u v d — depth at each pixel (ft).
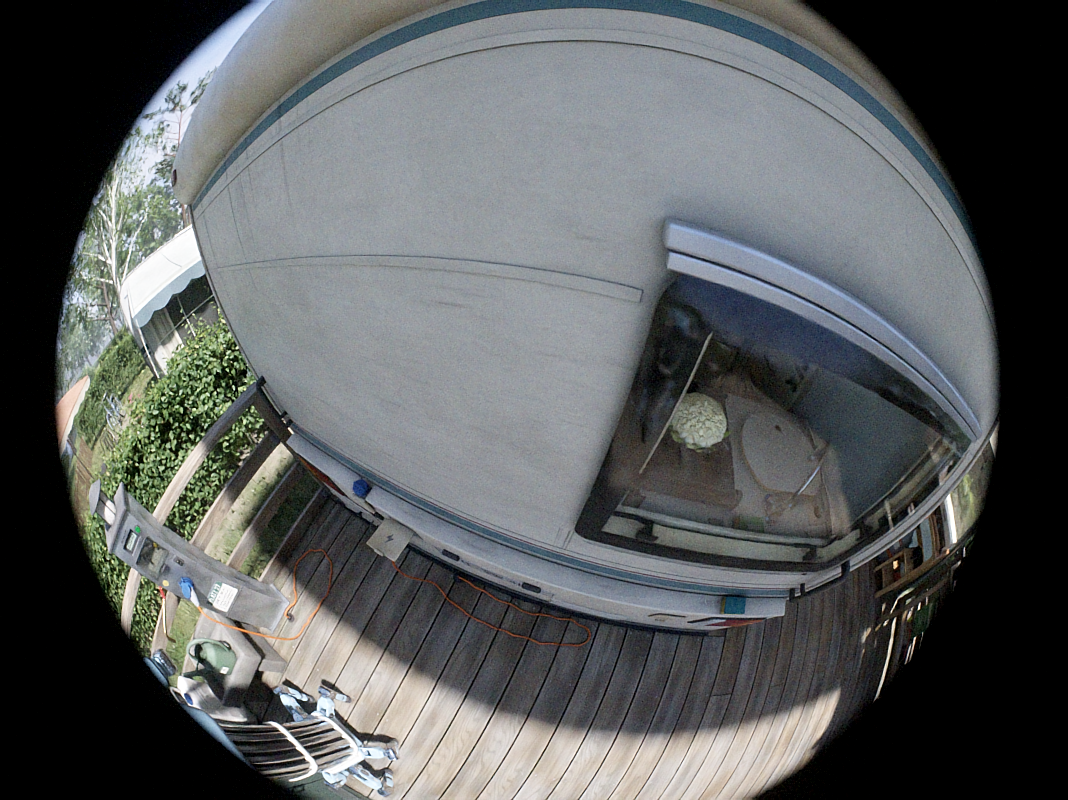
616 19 0.246
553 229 0.684
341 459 3.190
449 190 0.691
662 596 2.257
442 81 0.459
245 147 0.663
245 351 2.511
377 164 0.677
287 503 5.978
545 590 2.912
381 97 0.507
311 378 1.915
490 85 0.454
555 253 0.727
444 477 2.028
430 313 1.026
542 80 0.421
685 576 1.944
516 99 0.471
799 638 2.298
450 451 1.695
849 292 0.419
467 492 2.058
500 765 1.536
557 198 0.625
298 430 3.465
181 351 4.161
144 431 2.626
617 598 2.298
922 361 0.272
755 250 0.456
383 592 3.718
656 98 0.376
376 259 0.931
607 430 1.095
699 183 0.475
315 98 0.500
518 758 1.668
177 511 3.523
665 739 1.652
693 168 0.458
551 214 0.659
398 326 1.136
